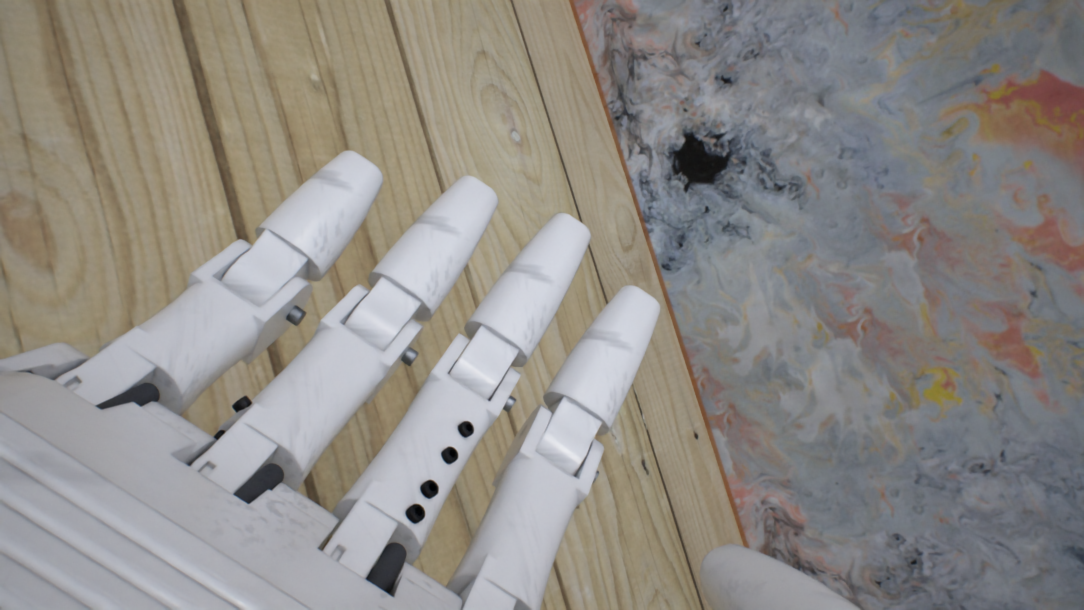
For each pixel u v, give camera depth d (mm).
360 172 135
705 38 506
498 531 111
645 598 423
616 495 430
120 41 275
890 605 473
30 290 228
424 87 404
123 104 269
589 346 140
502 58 472
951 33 419
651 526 448
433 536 320
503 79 466
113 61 270
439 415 120
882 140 447
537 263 144
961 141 422
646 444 471
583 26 563
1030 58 398
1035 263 407
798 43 470
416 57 406
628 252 525
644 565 431
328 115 344
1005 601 434
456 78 428
